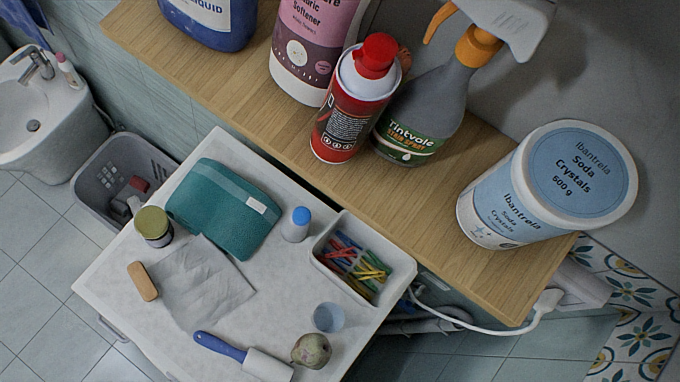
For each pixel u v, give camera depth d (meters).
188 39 0.528
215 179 0.822
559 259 0.462
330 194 0.490
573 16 0.355
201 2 0.454
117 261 0.843
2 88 1.475
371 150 0.492
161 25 0.533
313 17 0.384
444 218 0.473
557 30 0.372
